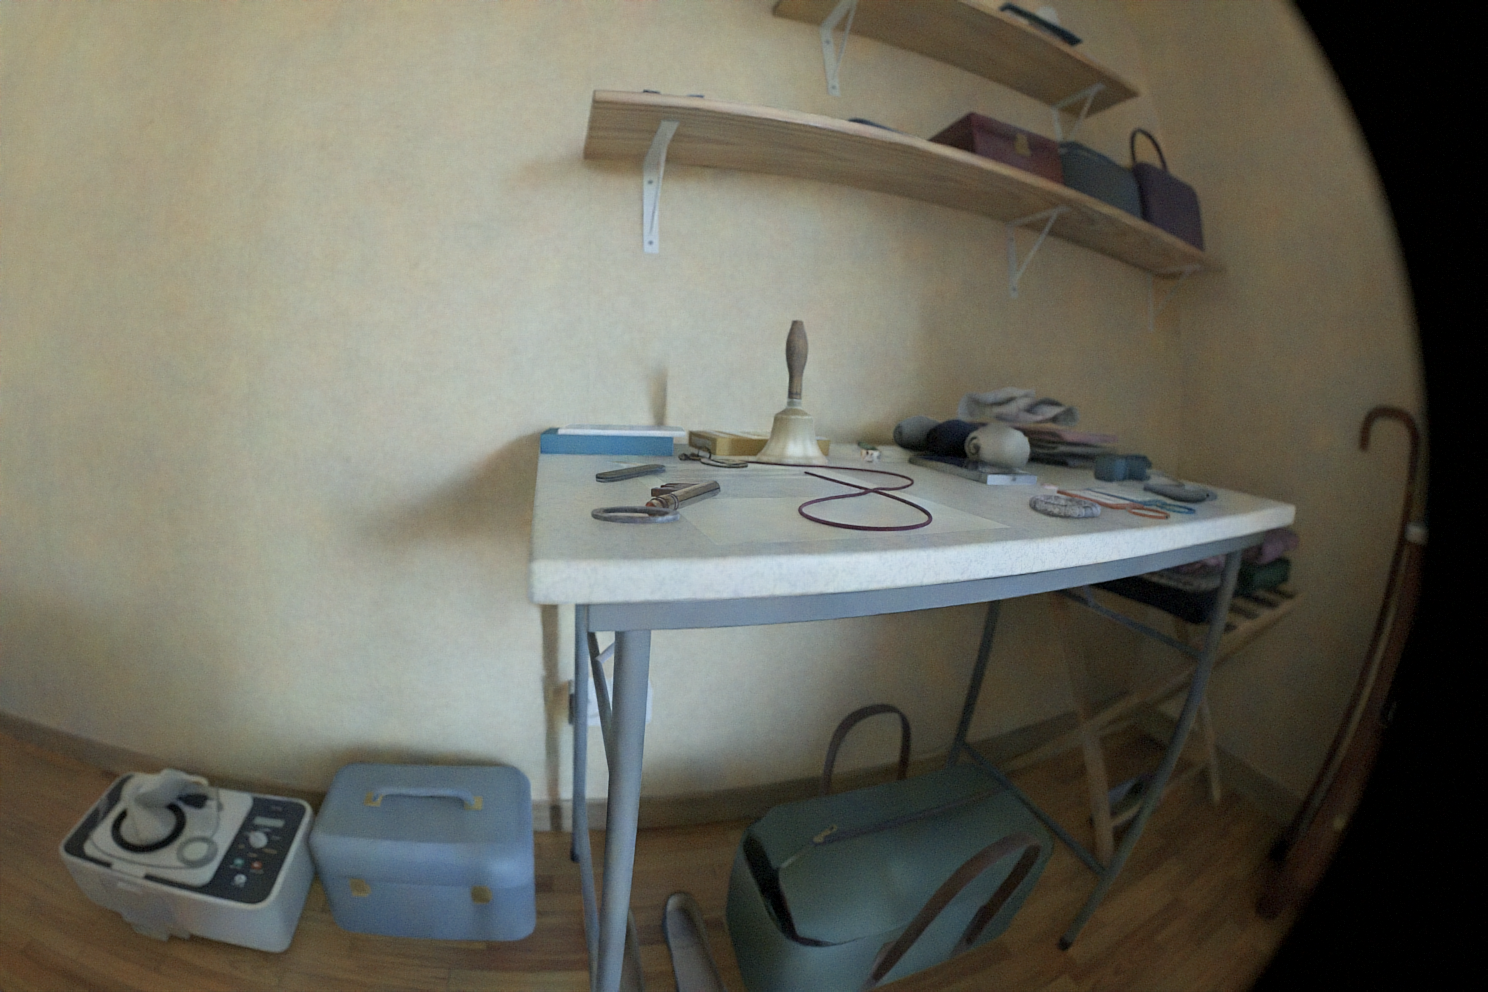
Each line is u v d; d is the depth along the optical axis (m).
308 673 0.853
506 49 0.723
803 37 0.732
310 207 0.747
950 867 0.496
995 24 0.579
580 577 0.252
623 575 0.253
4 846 0.549
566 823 0.901
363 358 0.785
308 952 0.580
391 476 0.812
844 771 0.929
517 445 0.813
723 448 0.649
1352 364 0.360
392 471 0.811
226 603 0.830
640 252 0.780
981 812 0.562
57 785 0.765
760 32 0.730
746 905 0.596
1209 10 0.449
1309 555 0.477
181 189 0.727
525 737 0.884
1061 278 0.808
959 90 0.750
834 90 0.745
